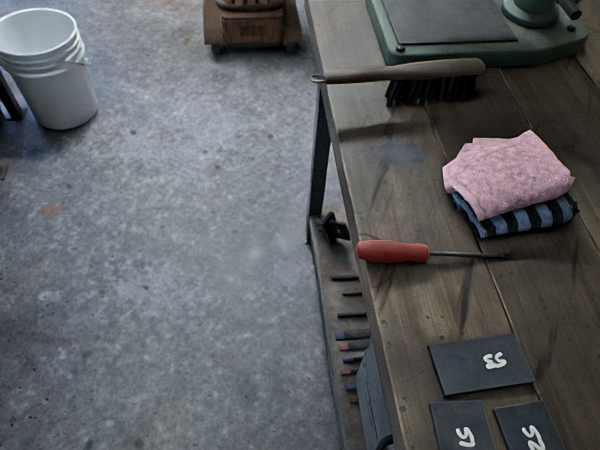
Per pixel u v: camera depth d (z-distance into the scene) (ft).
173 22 8.250
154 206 5.934
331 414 4.568
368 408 2.901
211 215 5.887
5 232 5.631
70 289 5.233
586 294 2.099
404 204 2.355
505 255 2.188
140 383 4.673
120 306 5.137
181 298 5.216
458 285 2.099
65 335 4.928
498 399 1.818
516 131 2.692
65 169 6.229
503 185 2.185
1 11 8.232
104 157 6.377
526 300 2.070
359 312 4.554
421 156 2.551
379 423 2.648
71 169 6.233
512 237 2.263
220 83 7.360
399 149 2.573
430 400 1.806
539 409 1.776
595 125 2.744
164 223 5.790
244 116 6.952
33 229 5.670
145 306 5.147
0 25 6.016
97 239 5.621
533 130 2.703
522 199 2.178
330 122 2.802
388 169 2.488
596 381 1.874
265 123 6.884
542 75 2.999
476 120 2.733
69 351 4.832
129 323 5.028
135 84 7.265
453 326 1.985
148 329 4.997
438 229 2.273
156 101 7.062
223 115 6.946
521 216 2.222
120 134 6.637
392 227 2.270
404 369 1.871
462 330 1.976
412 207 2.346
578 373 1.890
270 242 5.685
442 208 2.349
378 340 1.991
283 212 5.956
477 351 1.898
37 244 5.551
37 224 5.713
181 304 5.174
